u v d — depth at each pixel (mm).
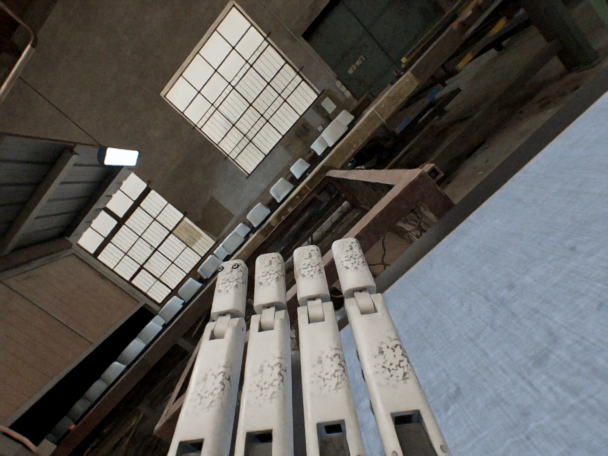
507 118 2062
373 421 313
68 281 3308
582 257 263
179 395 805
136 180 5295
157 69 4661
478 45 1680
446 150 1810
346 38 4973
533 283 282
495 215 398
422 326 356
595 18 1987
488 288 320
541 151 419
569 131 402
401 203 535
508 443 209
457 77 4046
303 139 4968
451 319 329
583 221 288
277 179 5157
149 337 2723
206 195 5212
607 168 310
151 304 3977
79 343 2851
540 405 210
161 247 5643
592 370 202
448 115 3071
